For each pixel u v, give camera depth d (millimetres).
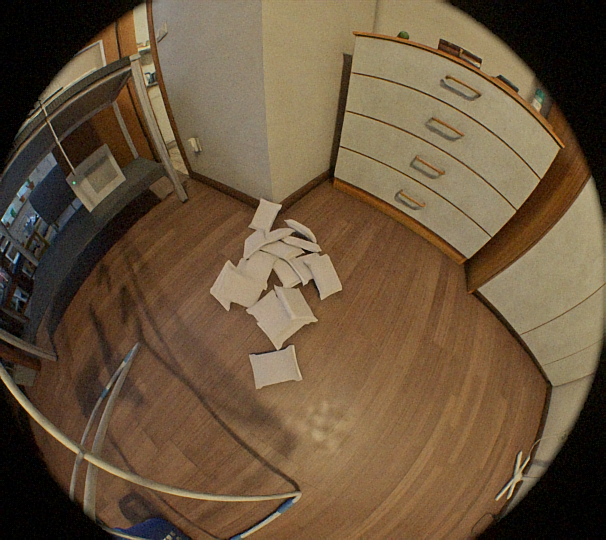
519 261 342
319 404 471
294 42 238
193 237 775
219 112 488
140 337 535
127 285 641
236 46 219
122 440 305
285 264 674
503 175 299
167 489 104
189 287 649
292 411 459
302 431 428
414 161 559
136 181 711
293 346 545
